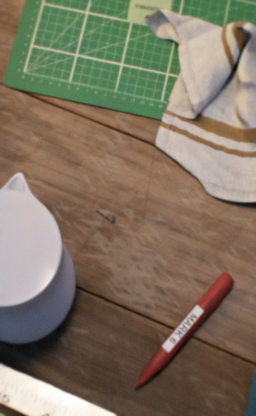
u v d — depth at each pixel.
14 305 0.701
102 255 0.848
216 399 0.801
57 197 0.869
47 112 0.900
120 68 0.914
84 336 0.821
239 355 0.817
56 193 0.870
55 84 0.908
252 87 0.874
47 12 0.937
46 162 0.881
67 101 0.904
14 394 0.801
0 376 0.807
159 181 0.874
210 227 0.858
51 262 0.711
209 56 0.884
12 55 0.919
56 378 0.808
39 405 0.798
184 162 0.871
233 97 0.896
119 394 0.803
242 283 0.839
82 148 0.887
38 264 0.711
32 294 0.702
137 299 0.834
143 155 0.884
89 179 0.875
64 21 0.933
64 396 0.801
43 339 0.820
